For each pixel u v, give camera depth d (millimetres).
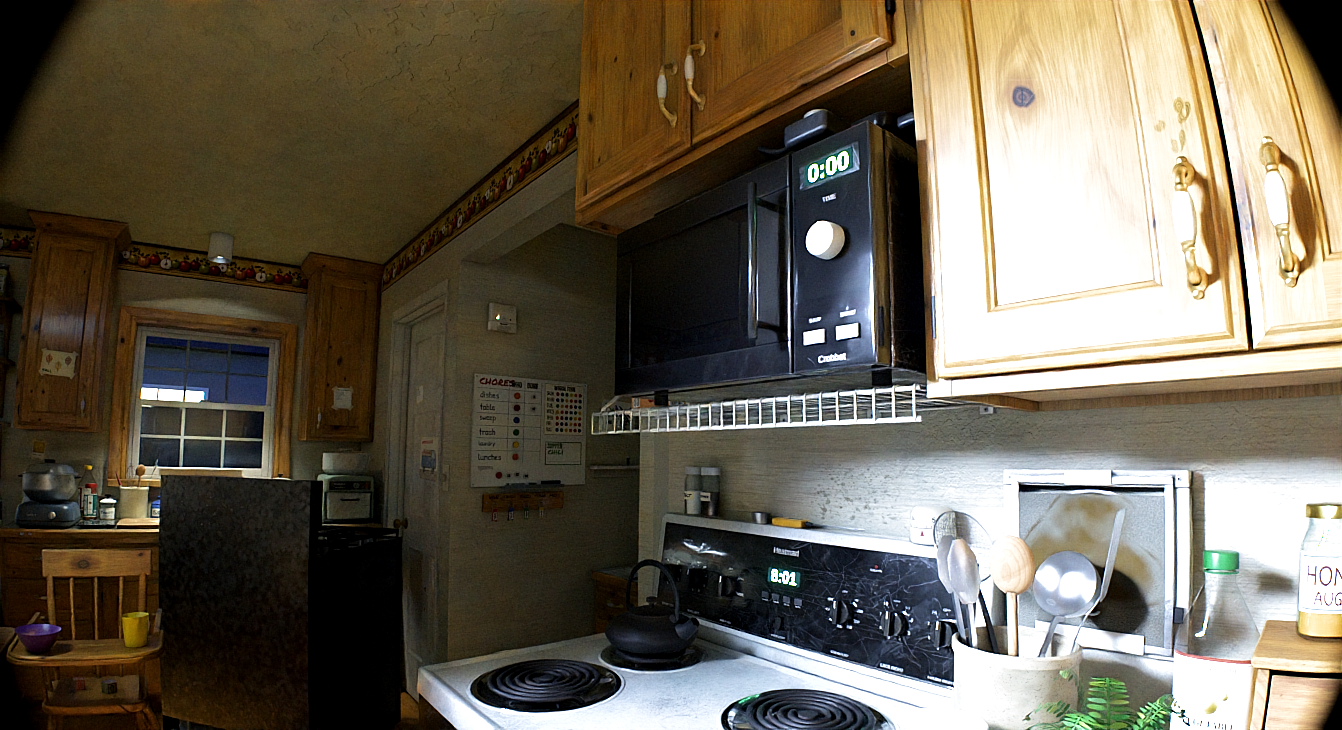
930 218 711
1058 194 590
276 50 1656
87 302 2781
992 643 756
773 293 795
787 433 1253
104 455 3036
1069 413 856
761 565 1188
